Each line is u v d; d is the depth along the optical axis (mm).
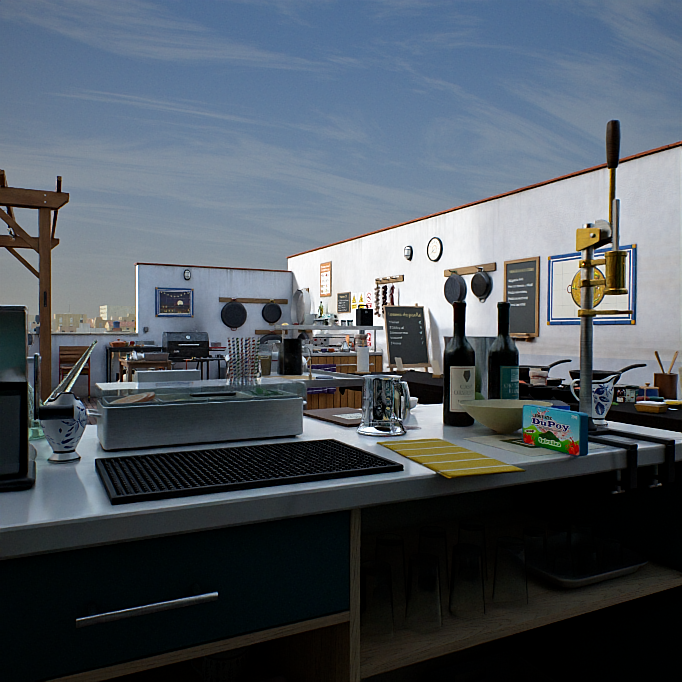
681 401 3203
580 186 5518
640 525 1402
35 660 721
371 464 973
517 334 6225
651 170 4878
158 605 743
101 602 754
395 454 1089
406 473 944
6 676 708
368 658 959
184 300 10854
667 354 4760
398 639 1019
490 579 1268
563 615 1128
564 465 1074
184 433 1155
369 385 1297
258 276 11488
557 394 3381
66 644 736
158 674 1225
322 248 10551
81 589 743
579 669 1563
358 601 923
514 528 1598
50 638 728
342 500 873
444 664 1671
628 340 5075
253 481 849
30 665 719
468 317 6968
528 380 4107
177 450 1115
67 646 737
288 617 869
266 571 852
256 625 847
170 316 10742
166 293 10709
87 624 706
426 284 7722
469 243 6945
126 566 766
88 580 746
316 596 889
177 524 767
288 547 867
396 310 7477
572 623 1583
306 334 11088
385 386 1287
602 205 5304
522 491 1745
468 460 1028
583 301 1306
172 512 763
